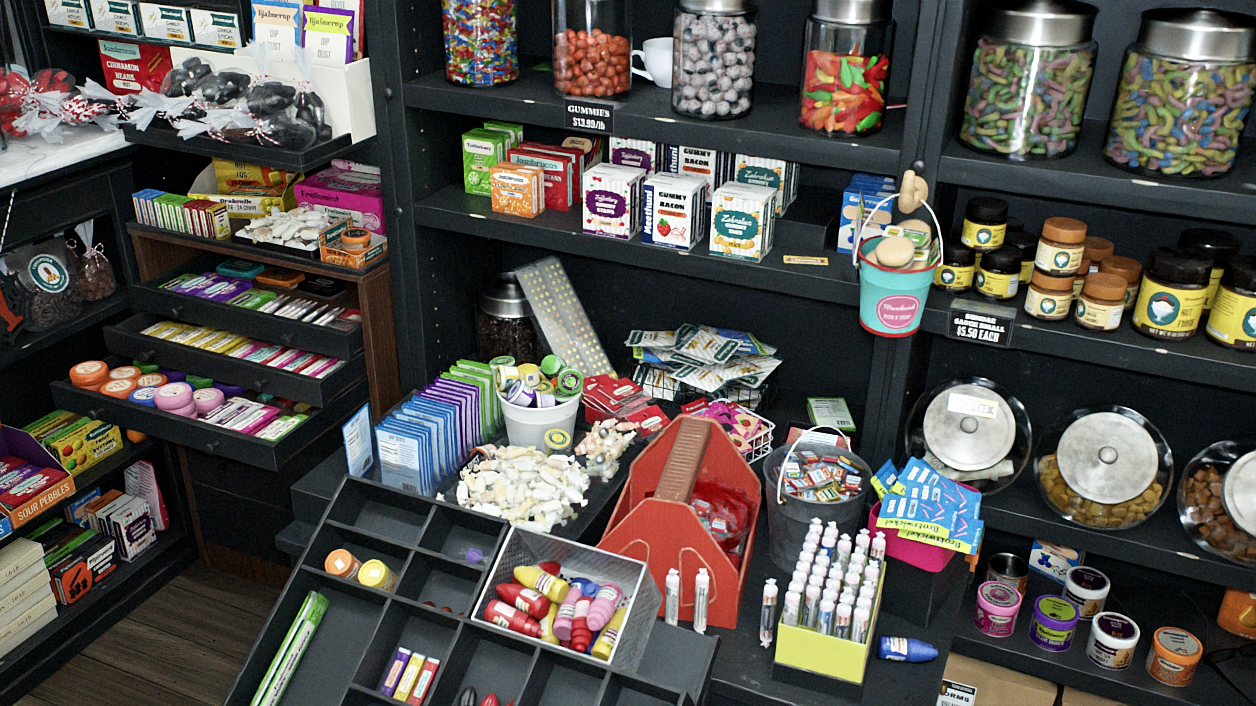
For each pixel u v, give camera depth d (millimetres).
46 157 2038
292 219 2125
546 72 1987
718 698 1633
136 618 2473
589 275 2280
